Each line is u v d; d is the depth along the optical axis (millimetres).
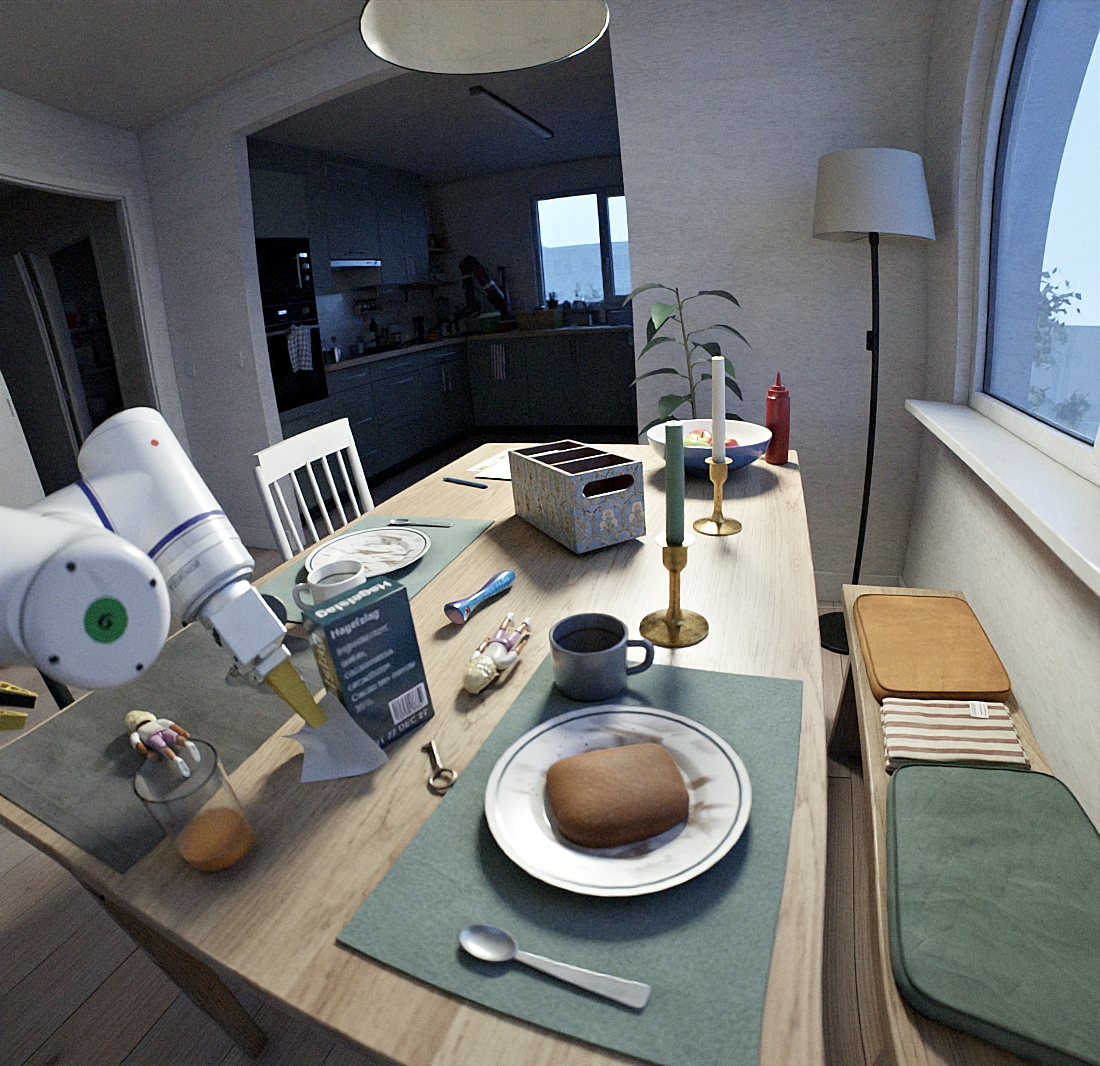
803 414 1908
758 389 1930
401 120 2998
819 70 1421
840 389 1829
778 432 1241
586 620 608
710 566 826
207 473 3047
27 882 1038
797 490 1102
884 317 1681
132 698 578
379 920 335
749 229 1726
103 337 4046
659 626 671
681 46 1524
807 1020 248
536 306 5216
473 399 5153
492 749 507
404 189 4238
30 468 2054
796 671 577
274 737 528
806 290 1742
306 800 449
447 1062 244
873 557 2003
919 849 584
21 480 1999
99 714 545
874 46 1342
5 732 1537
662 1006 267
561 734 501
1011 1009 408
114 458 418
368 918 336
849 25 1341
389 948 313
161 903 332
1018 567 955
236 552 469
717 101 1572
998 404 1162
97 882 346
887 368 1742
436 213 5143
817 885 335
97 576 275
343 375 3526
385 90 2478
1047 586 822
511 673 623
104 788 437
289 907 341
